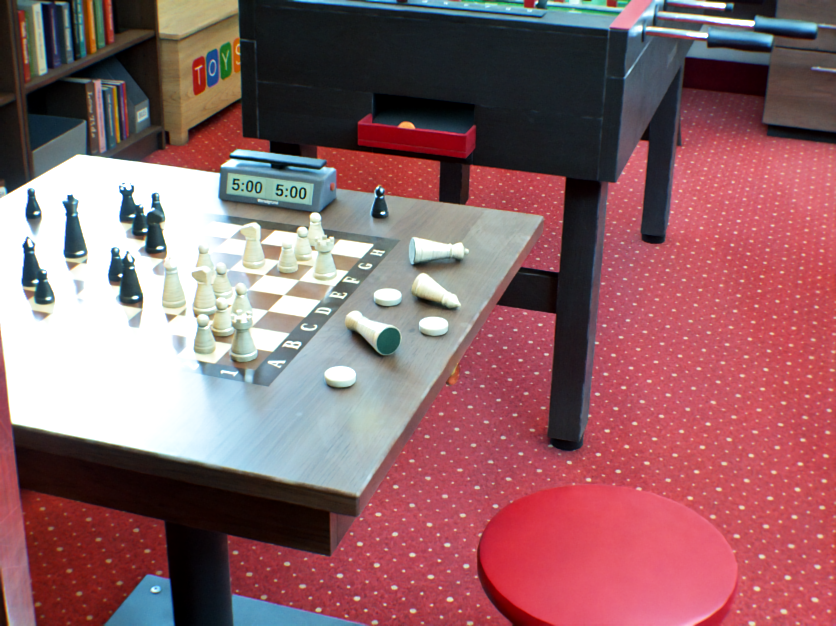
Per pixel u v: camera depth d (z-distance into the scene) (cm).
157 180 204.1
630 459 267.8
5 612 76.7
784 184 425.3
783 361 309.4
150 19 423.3
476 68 236.1
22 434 135.2
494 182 419.7
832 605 224.7
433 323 157.4
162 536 239.4
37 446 135.3
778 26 247.3
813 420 283.9
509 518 168.4
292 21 243.4
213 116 479.2
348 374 145.1
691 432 278.2
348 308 162.8
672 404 289.2
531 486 257.8
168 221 188.2
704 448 272.3
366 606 222.4
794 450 272.2
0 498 74.1
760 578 231.6
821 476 263.1
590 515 169.4
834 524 247.4
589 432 277.4
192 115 448.5
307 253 175.8
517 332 320.6
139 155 430.7
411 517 247.1
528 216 193.2
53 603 220.6
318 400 141.4
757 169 438.4
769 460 268.4
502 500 253.1
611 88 229.9
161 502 139.8
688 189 418.3
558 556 161.1
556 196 409.2
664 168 363.6
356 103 246.3
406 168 430.2
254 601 220.9
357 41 241.0
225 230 185.5
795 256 369.2
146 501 140.4
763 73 518.2
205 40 449.0
